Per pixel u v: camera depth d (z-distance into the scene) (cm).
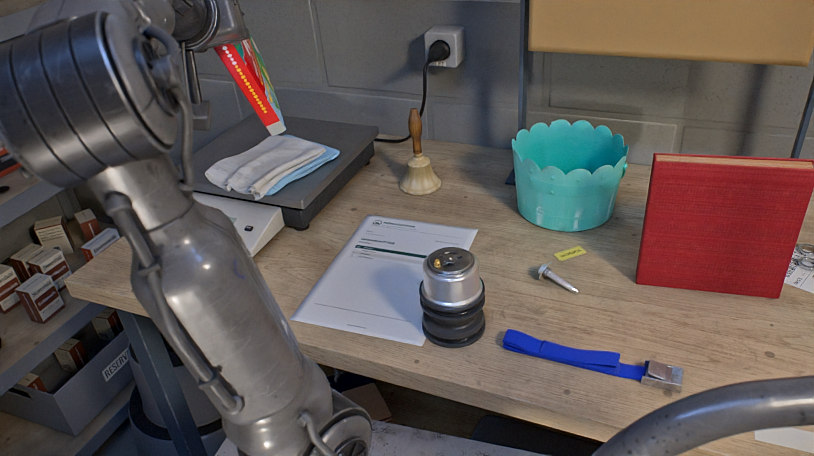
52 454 177.0
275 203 113.3
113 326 208.4
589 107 125.1
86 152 29.7
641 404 78.9
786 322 88.6
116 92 28.5
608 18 98.2
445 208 119.0
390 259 107.2
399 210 119.6
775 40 91.2
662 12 94.9
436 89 136.1
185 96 32.9
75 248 194.7
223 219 38.1
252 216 113.0
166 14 46.4
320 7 136.5
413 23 130.1
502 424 165.4
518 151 115.8
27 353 157.7
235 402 39.3
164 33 33.7
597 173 102.8
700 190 86.4
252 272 39.1
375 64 138.6
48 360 203.9
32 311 164.8
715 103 115.6
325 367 188.9
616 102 122.5
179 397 131.0
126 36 30.1
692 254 92.0
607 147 114.6
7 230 190.4
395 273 104.0
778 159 84.0
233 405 39.2
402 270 104.5
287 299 100.6
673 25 95.2
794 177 82.1
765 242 88.1
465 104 135.5
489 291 98.5
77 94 28.3
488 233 111.3
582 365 84.1
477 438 163.1
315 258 109.1
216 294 35.5
